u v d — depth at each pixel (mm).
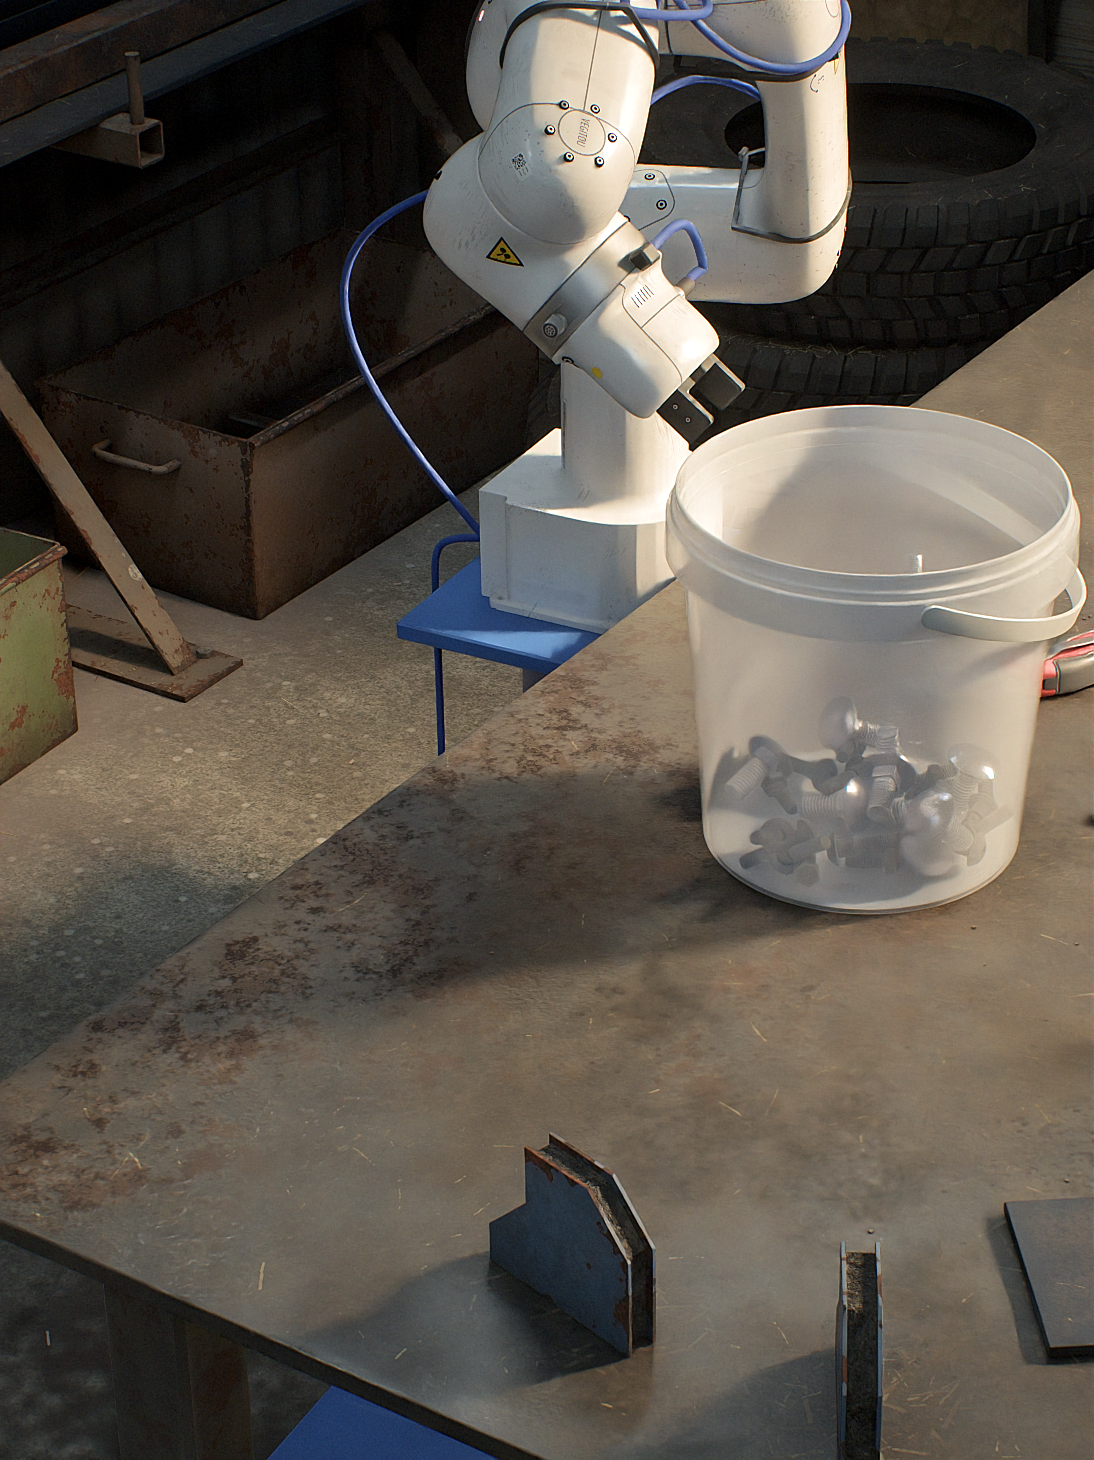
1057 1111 1567
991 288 3430
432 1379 1411
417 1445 2531
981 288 3426
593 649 1970
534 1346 1429
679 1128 1561
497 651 2098
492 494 2117
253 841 3321
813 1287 1459
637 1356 1422
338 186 4608
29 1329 2681
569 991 1661
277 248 4523
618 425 2065
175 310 3942
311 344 4175
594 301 1669
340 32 4191
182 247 4328
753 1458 1366
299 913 1727
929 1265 1471
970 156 3867
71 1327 2680
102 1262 1483
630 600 2100
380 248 4135
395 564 3843
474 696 3569
